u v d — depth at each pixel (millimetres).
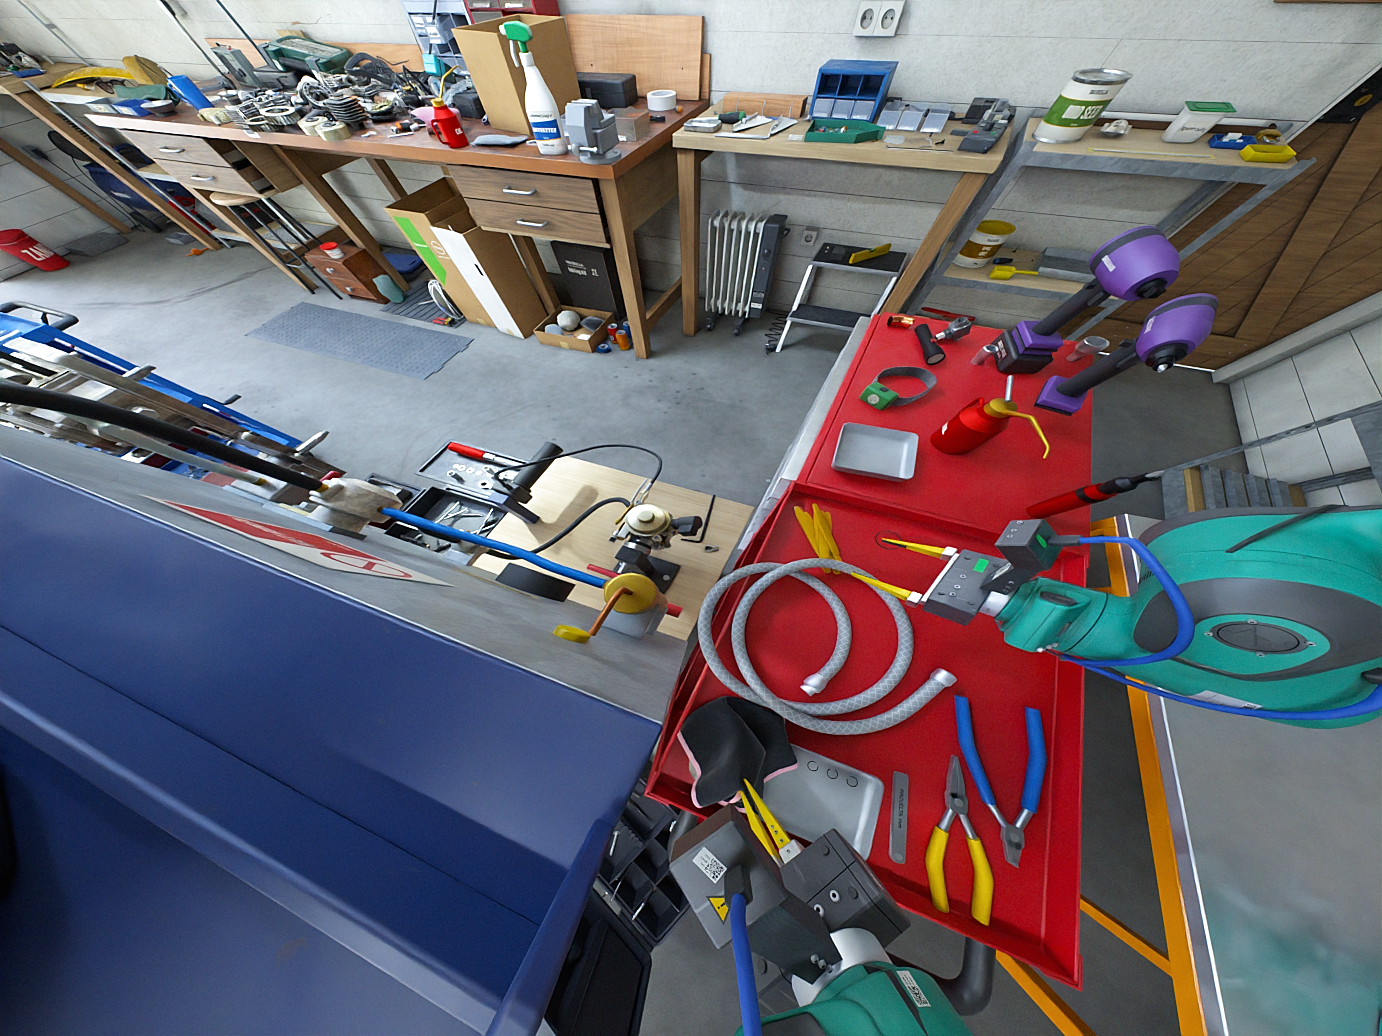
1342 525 241
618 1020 642
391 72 1419
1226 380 1697
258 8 1548
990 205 1170
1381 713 216
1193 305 421
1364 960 334
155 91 1516
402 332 2135
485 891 54
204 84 1728
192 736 64
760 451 1620
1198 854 373
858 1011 153
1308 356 1474
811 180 1493
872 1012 154
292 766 63
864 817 369
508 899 54
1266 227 1267
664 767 399
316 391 1919
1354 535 238
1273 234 1277
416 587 122
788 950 166
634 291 1544
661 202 1506
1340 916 348
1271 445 1447
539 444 1686
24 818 60
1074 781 362
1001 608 348
